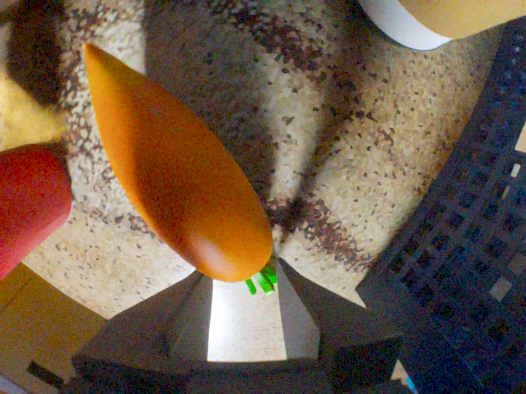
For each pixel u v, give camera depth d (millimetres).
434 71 102
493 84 98
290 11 86
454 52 98
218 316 143
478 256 82
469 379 55
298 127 106
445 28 57
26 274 770
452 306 83
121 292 128
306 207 121
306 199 120
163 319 58
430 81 104
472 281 79
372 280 138
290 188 117
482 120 104
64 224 108
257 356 166
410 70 101
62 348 660
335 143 111
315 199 120
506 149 84
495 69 98
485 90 104
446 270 154
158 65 88
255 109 101
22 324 588
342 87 101
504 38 90
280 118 104
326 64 97
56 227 94
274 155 110
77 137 93
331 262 137
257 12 85
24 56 72
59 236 110
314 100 102
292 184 116
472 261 84
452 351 70
